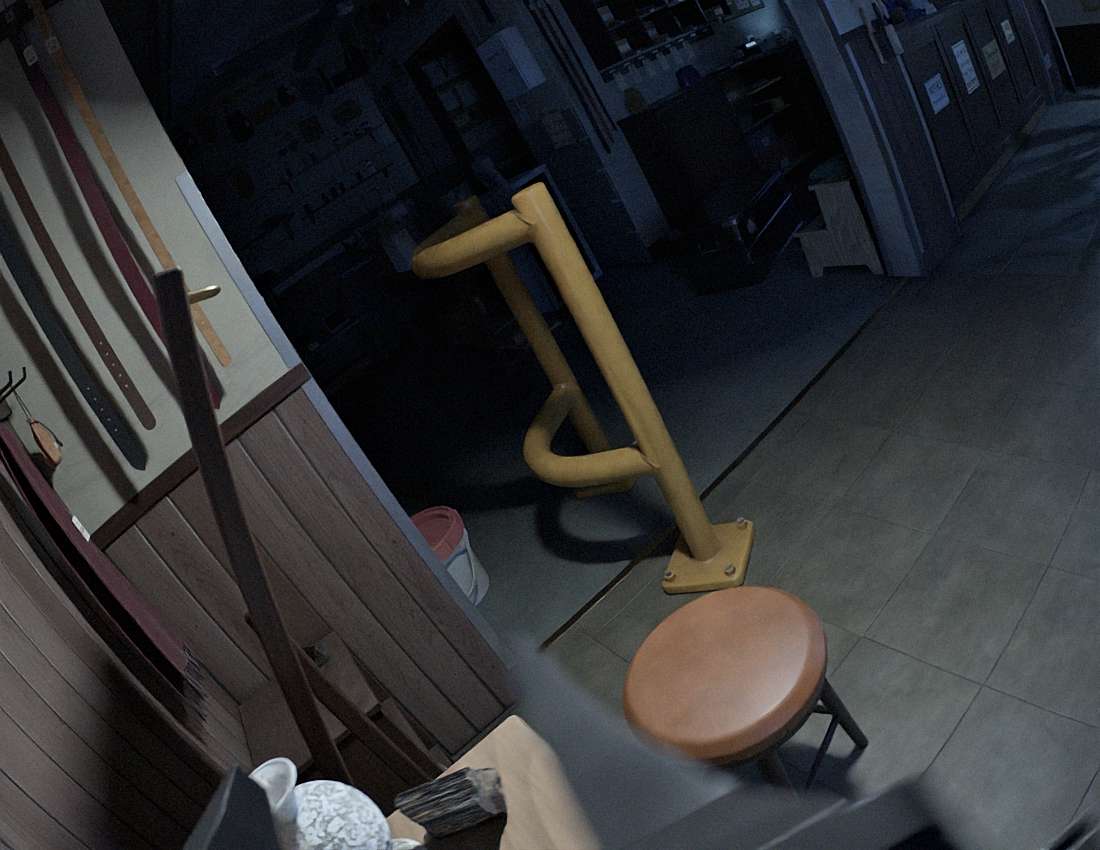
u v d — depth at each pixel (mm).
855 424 2024
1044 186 2594
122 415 1208
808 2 2104
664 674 1023
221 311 1290
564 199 4749
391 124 5940
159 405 1247
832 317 2647
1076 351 1668
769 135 4453
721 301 3338
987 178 2859
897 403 1989
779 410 2307
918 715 1144
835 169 2638
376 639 1553
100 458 1192
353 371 5845
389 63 5318
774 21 4763
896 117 2318
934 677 1193
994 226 2549
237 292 1301
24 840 389
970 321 2110
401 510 1545
